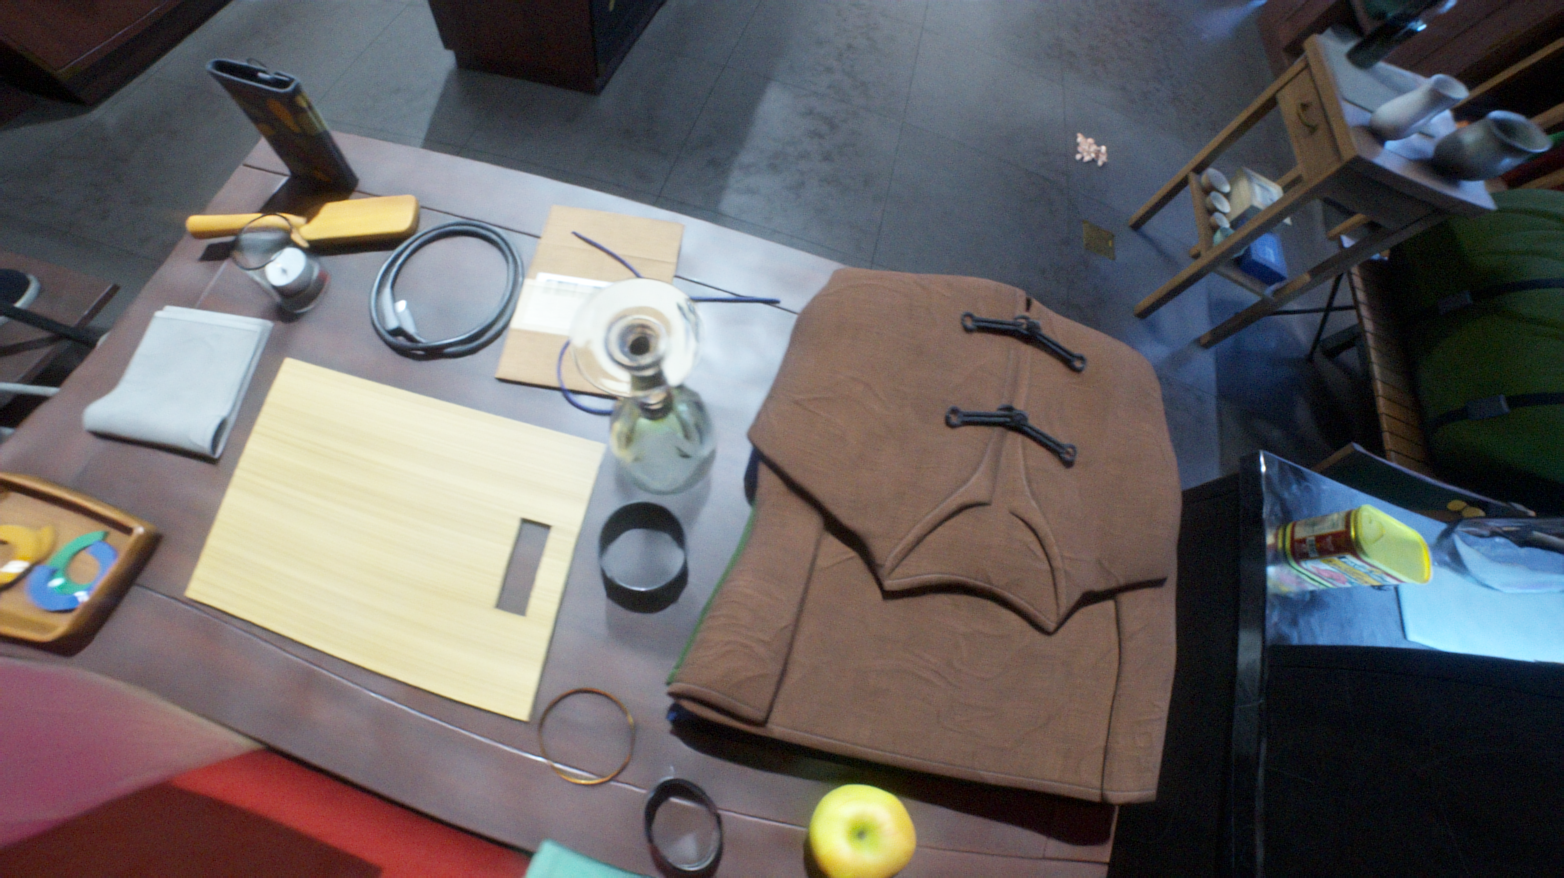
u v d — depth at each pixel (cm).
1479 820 30.3
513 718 36.3
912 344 40.3
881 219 154.5
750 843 35.9
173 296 41.1
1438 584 52.2
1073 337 42.7
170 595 33.9
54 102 127.4
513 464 41.5
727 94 162.1
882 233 152.9
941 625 37.5
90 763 13.0
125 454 36.3
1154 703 35.3
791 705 34.9
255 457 37.9
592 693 37.8
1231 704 48.3
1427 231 116.3
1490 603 52.5
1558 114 143.4
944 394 39.8
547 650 38.2
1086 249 165.1
